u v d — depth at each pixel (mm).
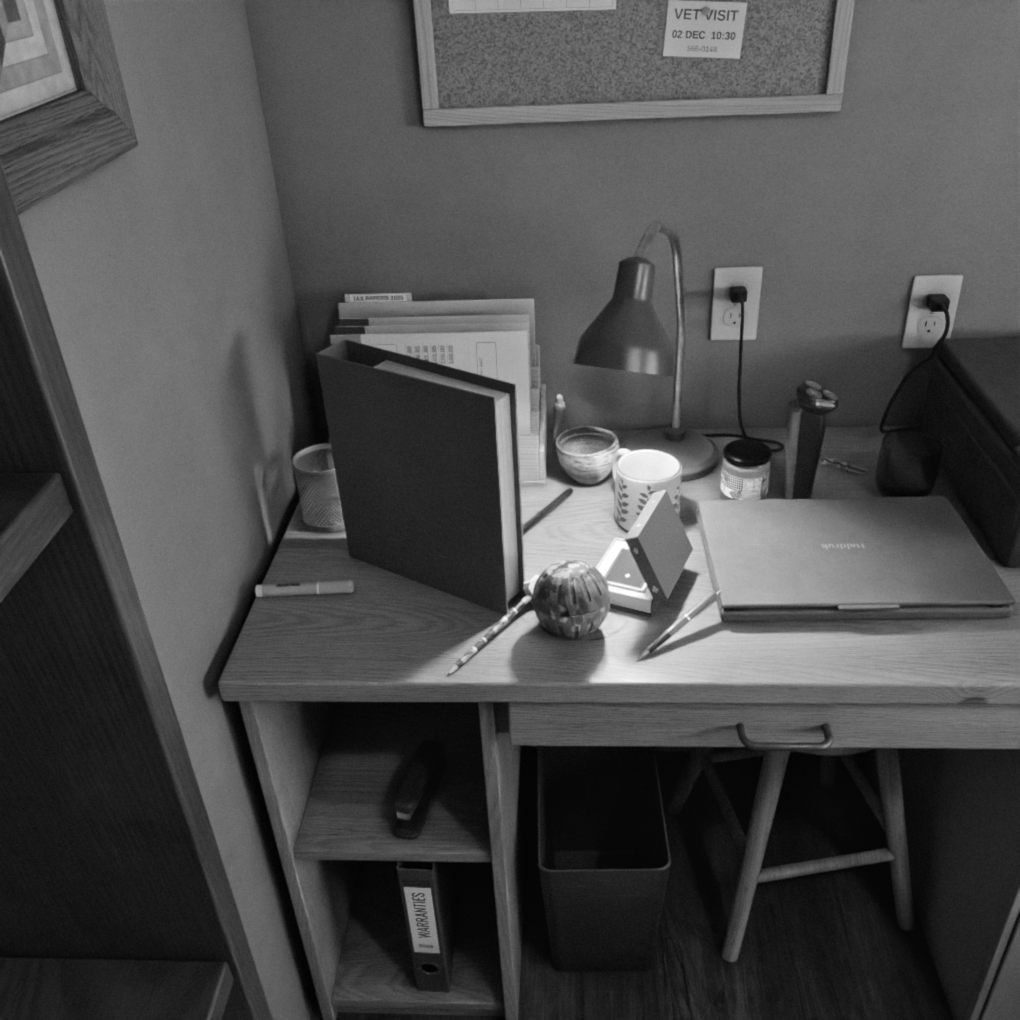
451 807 1352
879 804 1593
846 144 1324
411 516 1184
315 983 1459
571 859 1752
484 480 1083
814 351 1488
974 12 1231
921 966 1555
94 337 867
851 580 1155
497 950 1546
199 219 1111
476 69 1290
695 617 1122
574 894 1441
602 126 1329
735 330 1471
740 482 1325
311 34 1286
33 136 737
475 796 1367
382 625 1168
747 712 1096
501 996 1481
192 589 1081
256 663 1120
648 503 1180
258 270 1316
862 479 1402
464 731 1475
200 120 1117
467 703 1526
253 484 1287
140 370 957
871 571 1168
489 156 1358
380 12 1267
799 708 1089
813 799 1847
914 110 1297
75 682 402
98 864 467
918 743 1108
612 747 1641
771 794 1452
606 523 1335
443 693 1085
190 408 1080
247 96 1278
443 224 1413
